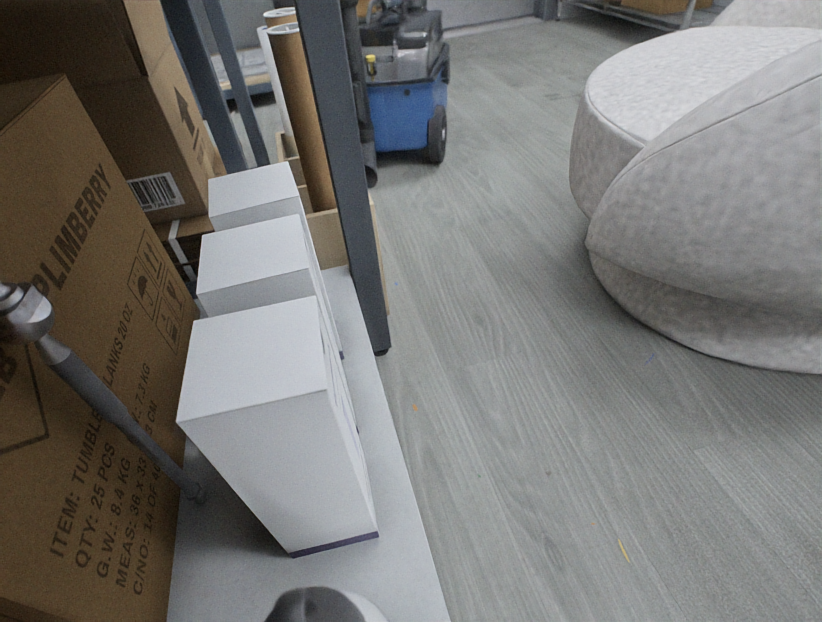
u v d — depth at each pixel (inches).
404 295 37.58
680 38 32.54
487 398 29.40
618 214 23.36
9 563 9.47
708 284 22.34
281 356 10.31
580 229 42.01
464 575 22.00
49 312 10.38
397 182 52.14
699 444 25.68
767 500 23.12
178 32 19.98
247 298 12.85
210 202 16.17
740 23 34.88
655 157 20.51
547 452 26.26
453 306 36.04
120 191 19.40
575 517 23.46
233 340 10.85
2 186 12.10
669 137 20.02
